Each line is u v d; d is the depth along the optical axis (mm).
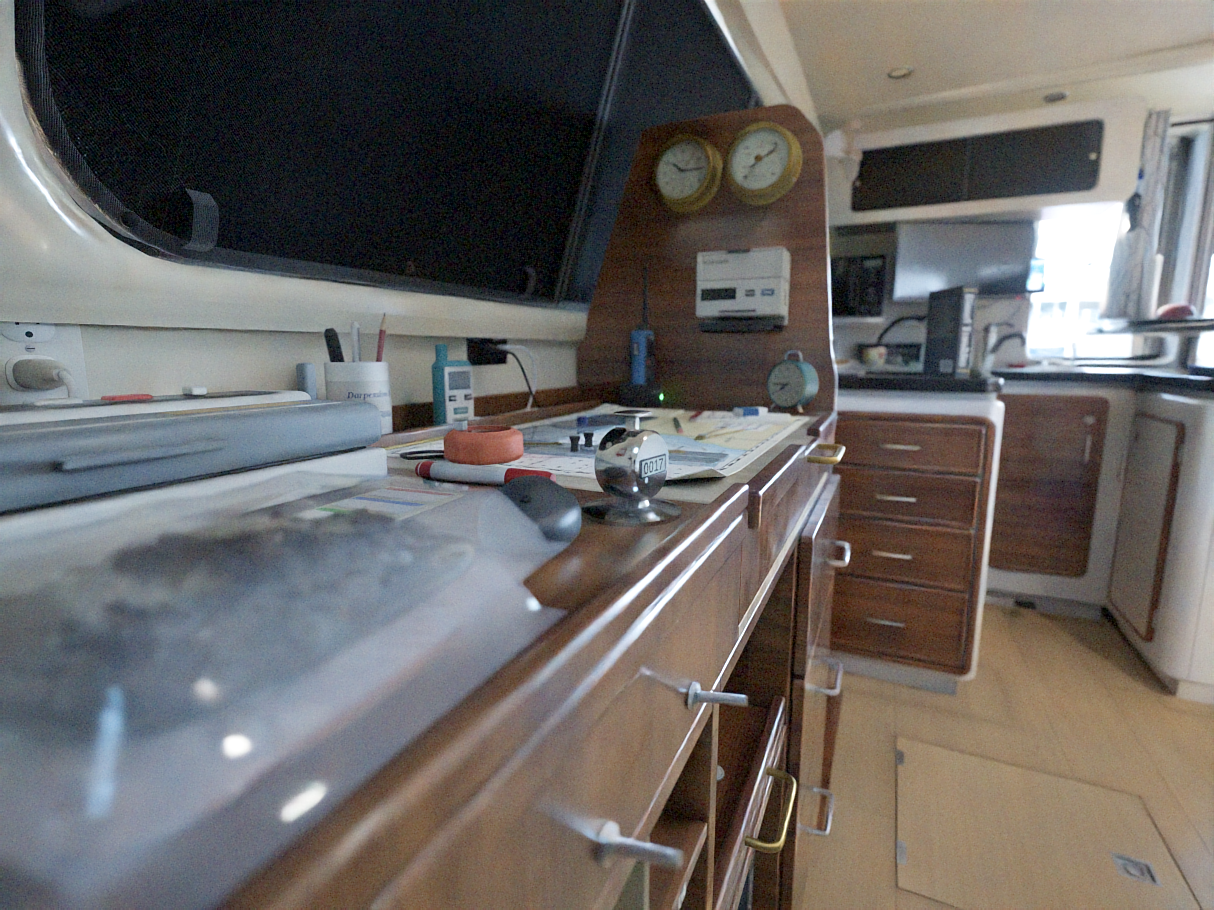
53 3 433
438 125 779
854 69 2050
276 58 578
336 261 716
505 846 166
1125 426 2086
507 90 863
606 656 215
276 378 665
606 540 345
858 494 1729
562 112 993
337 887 108
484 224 920
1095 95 2211
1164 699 1728
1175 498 1721
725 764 640
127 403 399
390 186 746
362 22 640
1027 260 2542
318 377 713
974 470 1591
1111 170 2248
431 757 134
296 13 579
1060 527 2196
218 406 446
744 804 554
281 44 577
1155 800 1340
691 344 1168
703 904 402
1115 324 2389
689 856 365
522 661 176
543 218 1051
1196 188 2435
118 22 468
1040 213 2454
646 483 386
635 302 1206
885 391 1693
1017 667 1903
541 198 1025
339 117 655
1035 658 1958
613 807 237
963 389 1582
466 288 937
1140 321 2251
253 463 389
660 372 1204
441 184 818
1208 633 1652
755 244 1089
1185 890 1117
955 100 2247
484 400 983
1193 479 1642
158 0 485
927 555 1672
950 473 1633
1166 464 1757
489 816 151
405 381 841
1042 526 2220
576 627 197
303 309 659
